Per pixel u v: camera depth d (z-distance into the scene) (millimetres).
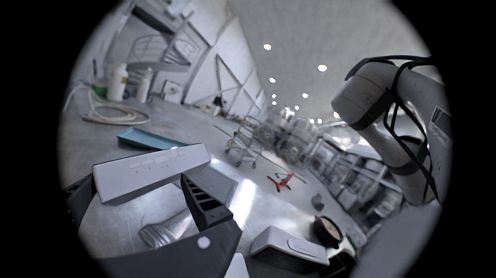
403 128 2697
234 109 12370
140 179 57
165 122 403
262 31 4560
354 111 97
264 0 2260
